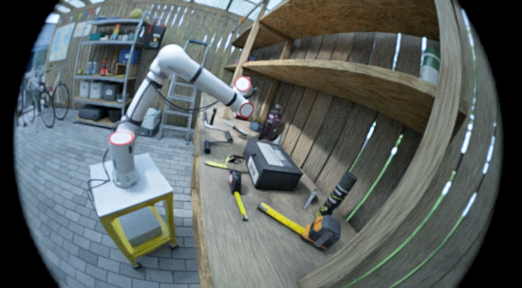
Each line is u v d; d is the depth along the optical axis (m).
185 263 0.765
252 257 0.280
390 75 0.162
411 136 0.331
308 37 0.892
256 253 0.293
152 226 0.651
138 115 0.523
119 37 1.178
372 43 0.459
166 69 0.438
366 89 0.286
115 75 1.454
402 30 0.272
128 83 1.820
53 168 0.481
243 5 1.829
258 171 0.517
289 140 0.970
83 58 1.075
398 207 0.126
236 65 1.139
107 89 1.420
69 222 0.362
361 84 0.274
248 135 1.005
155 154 1.709
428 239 0.181
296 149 0.896
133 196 0.460
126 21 1.084
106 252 0.466
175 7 1.513
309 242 0.348
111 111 1.575
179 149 2.042
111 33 1.204
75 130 1.127
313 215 0.479
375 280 0.285
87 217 0.552
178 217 1.104
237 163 0.560
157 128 2.206
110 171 0.485
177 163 1.750
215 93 0.575
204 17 1.796
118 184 0.442
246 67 0.986
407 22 0.212
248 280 0.223
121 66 1.529
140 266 0.547
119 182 0.450
